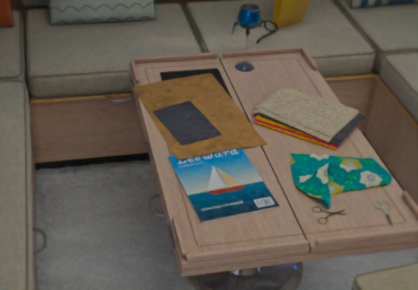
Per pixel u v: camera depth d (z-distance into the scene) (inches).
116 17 105.07
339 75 103.32
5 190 73.17
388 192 70.43
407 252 93.13
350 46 103.14
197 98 83.43
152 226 95.21
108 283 86.46
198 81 86.73
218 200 67.97
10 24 103.17
